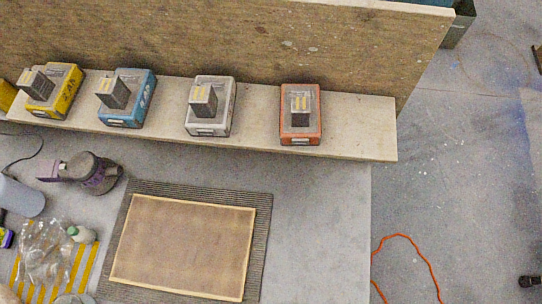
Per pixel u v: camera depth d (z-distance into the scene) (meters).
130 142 1.006
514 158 1.988
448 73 2.298
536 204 1.843
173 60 0.623
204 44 0.571
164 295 0.791
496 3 2.692
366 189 0.959
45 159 0.964
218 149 1.006
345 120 0.633
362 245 0.881
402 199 1.845
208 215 0.878
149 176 0.955
